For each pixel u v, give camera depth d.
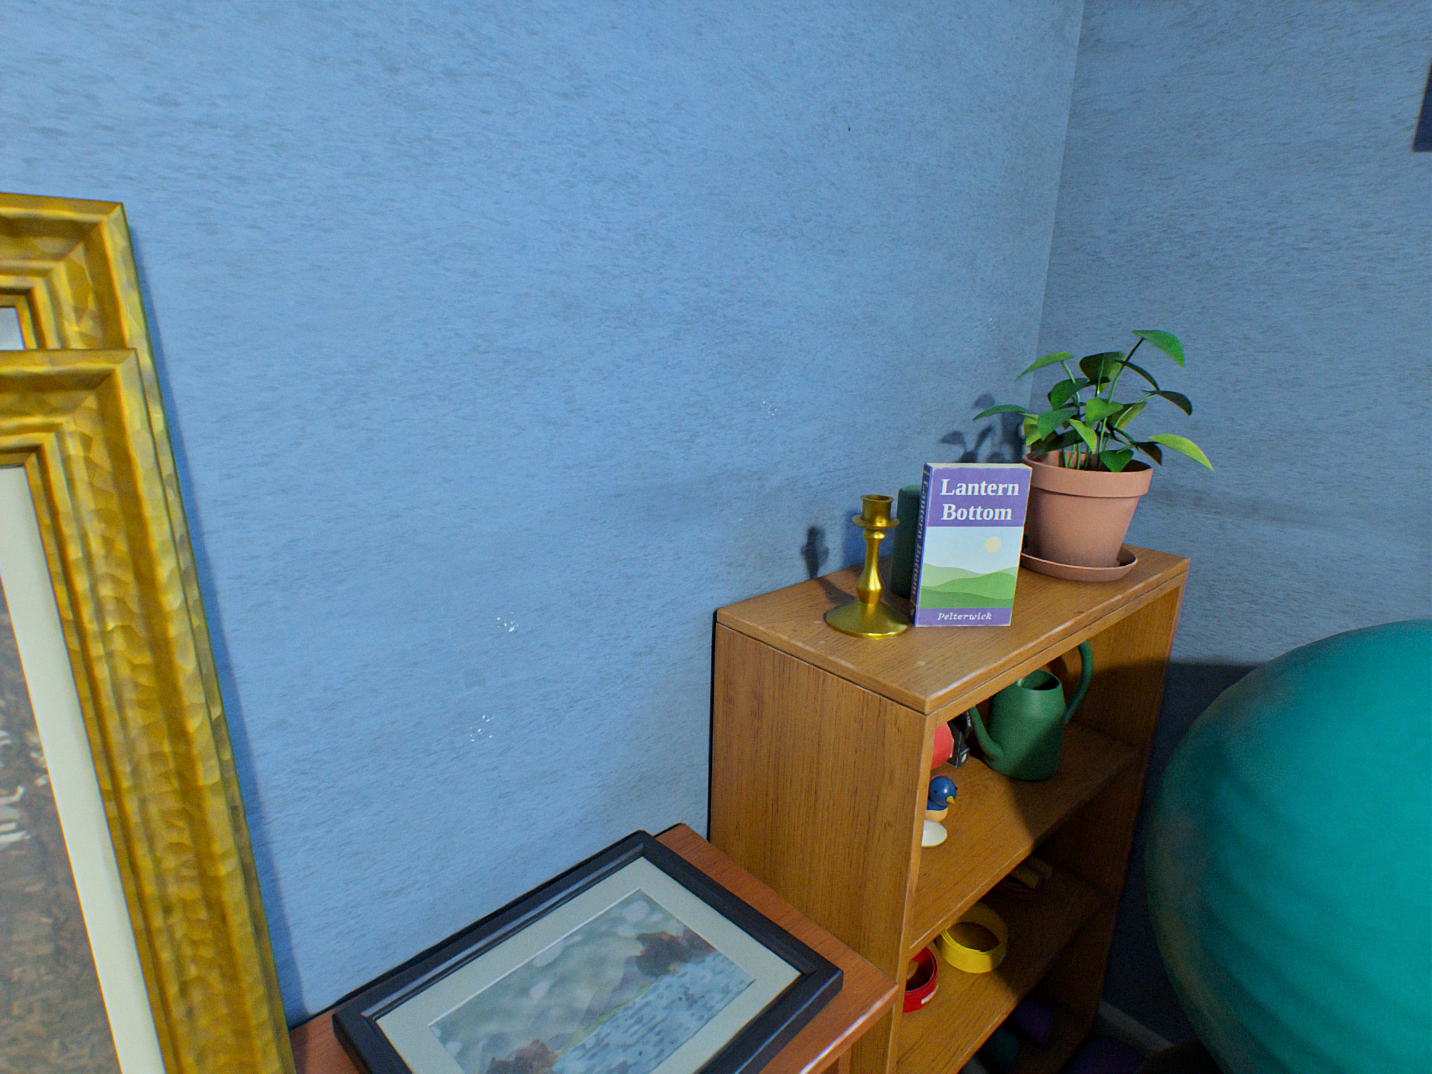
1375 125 0.936
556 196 0.667
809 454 0.963
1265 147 1.017
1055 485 0.988
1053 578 1.019
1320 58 0.962
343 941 0.692
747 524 0.917
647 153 0.716
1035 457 1.025
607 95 0.677
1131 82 1.117
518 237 0.652
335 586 0.617
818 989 0.683
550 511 0.734
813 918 0.861
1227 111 1.040
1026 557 1.036
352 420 0.598
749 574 0.939
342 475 0.602
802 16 0.800
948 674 0.742
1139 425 1.188
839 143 0.876
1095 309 1.206
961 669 0.753
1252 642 1.127
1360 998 0.570
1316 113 0.974
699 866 0.862
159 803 0.465
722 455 0.865
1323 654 0.733
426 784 0.711
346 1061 0.632
